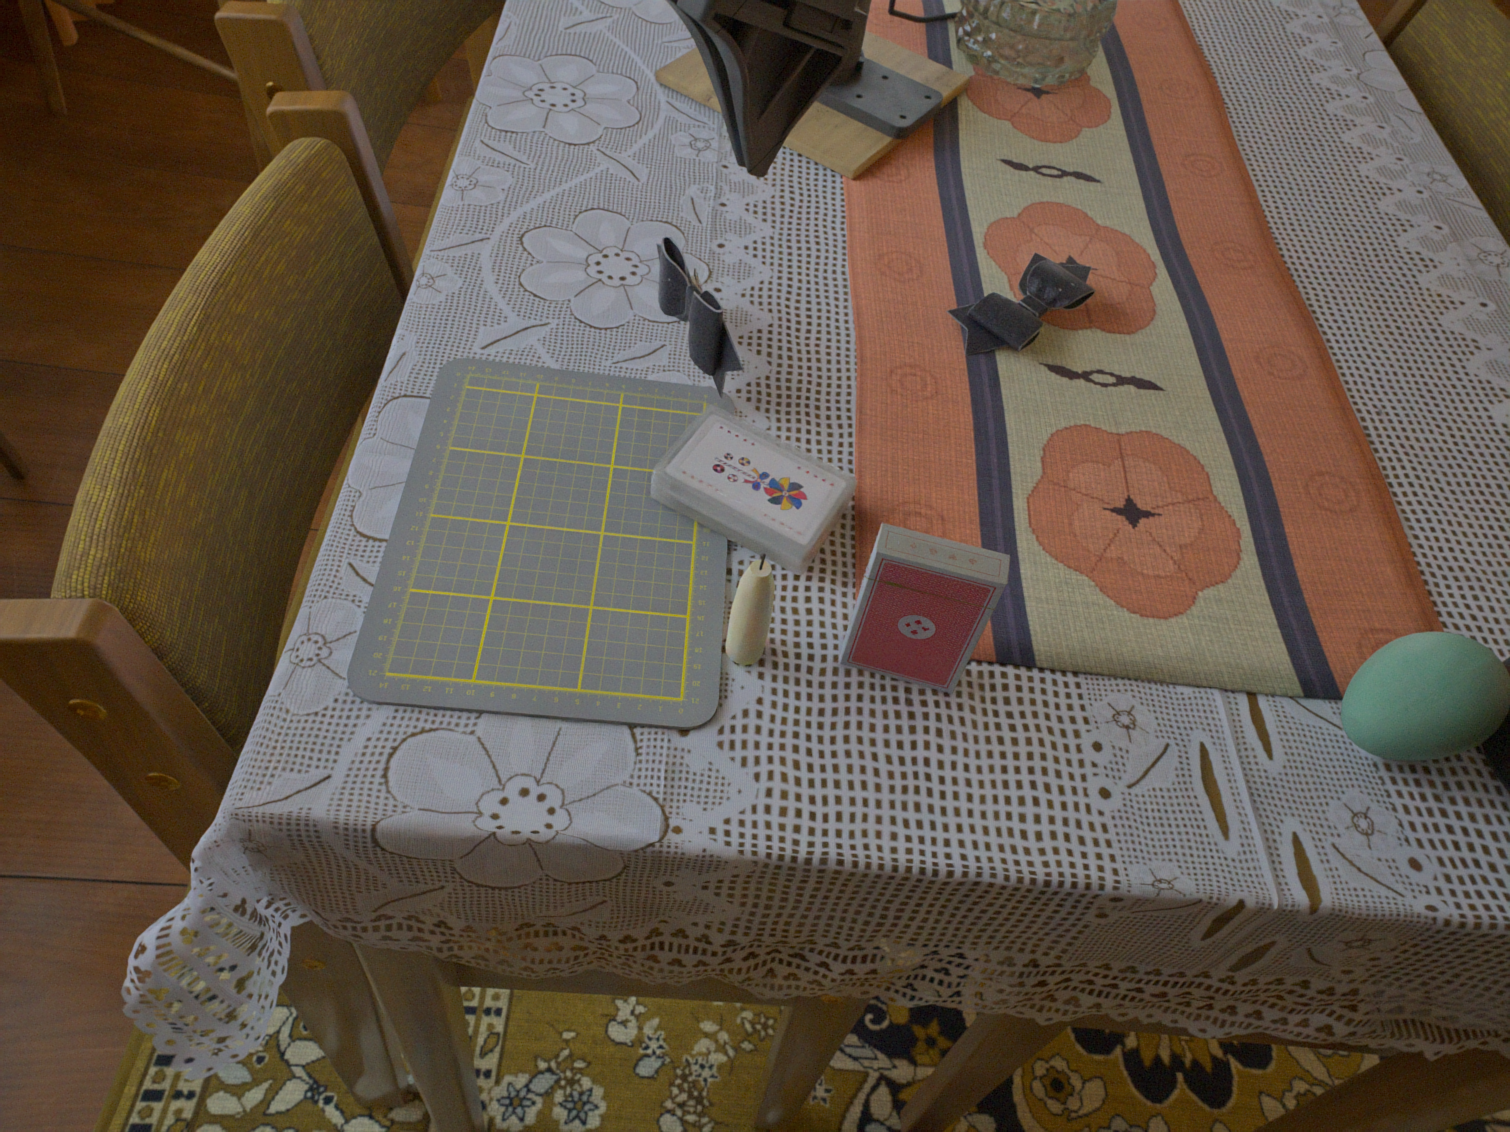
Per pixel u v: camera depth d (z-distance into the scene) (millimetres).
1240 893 514
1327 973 580
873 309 744
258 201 715
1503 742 563
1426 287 837
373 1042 931
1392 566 653
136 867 1215
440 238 735
